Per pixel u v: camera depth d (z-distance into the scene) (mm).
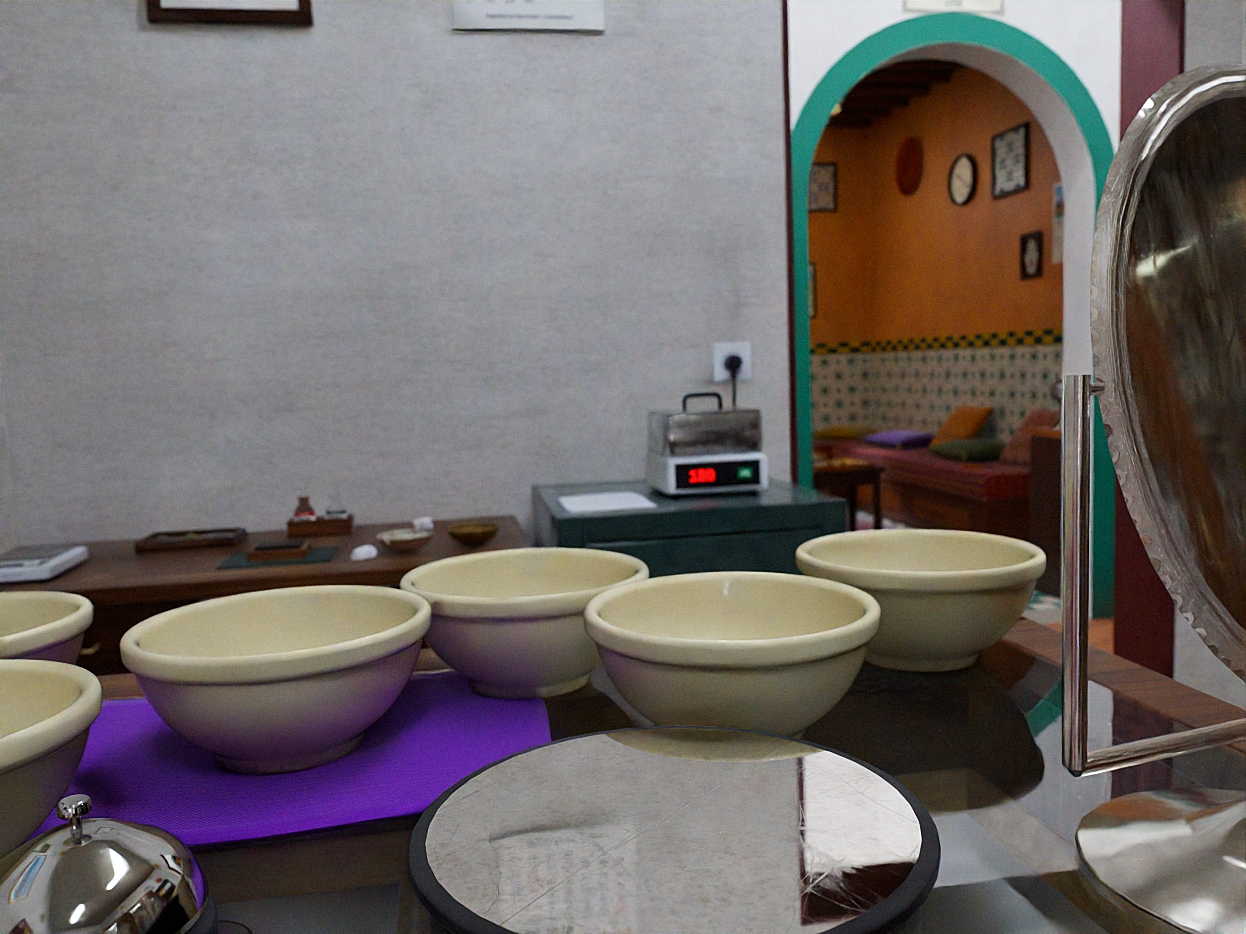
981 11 3843
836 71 3767
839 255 8410
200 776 519
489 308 2061
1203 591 330
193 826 460
